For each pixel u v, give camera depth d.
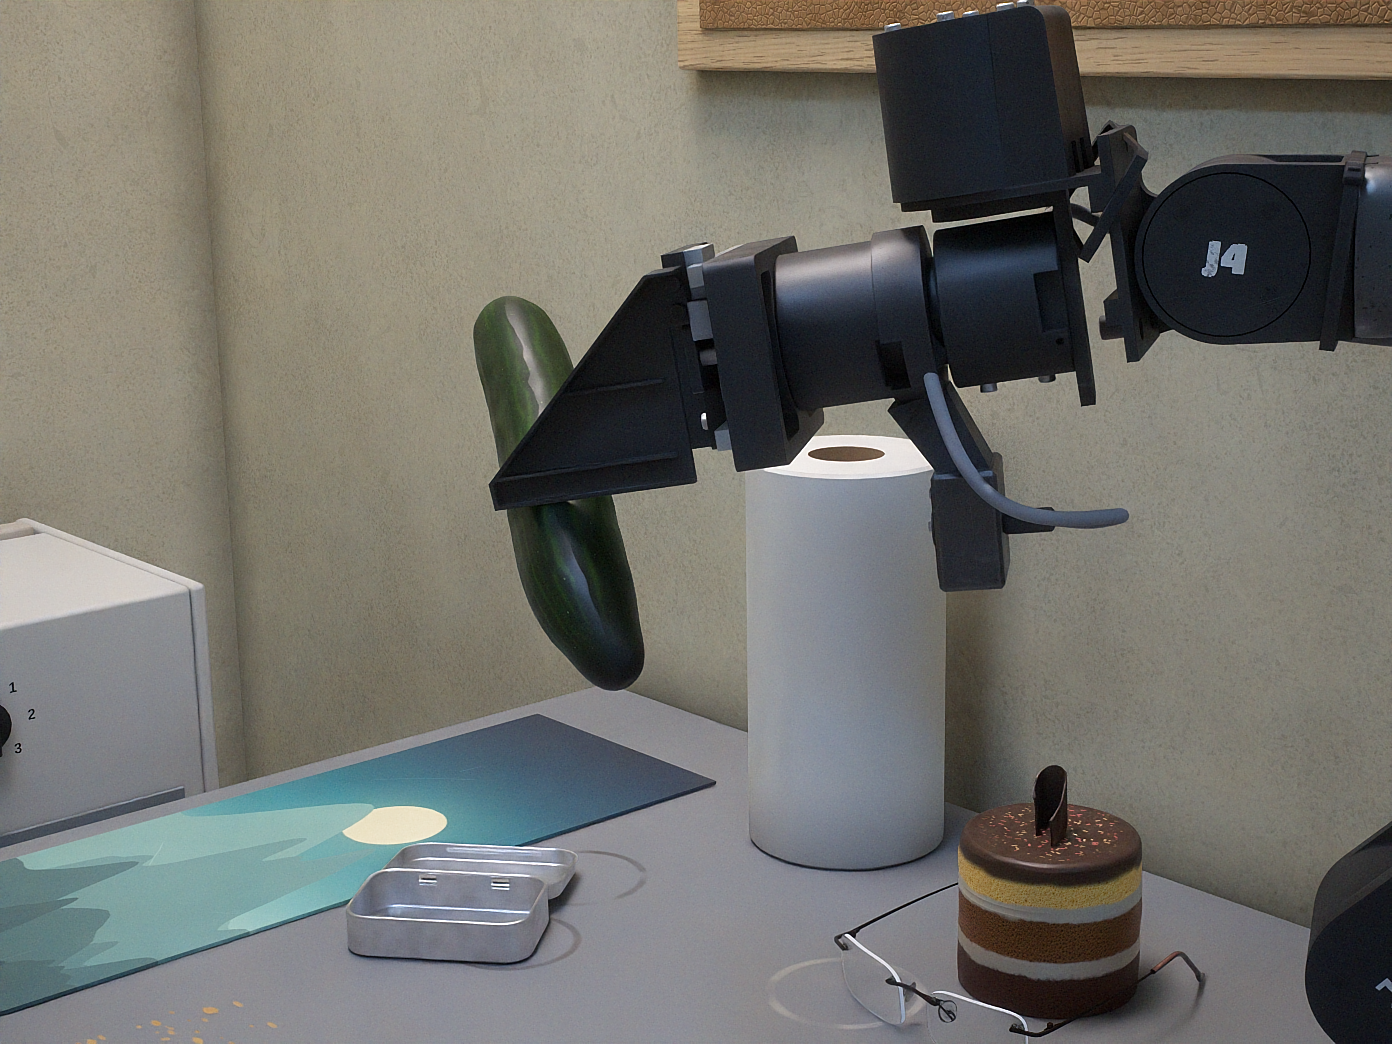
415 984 1.050
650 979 1.051
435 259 1.597
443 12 1.539
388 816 1.262
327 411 1.747
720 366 0.730
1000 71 0.714
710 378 0.756
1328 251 0.700
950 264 0.737
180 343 1.843
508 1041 0.990
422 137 1.584
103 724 1.487
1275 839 1.112
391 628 1.728
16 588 1.517
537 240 1.499
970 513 0.754
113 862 1.201
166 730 1.520
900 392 0.753
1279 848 1.111
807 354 0.747
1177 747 1.150
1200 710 1.134
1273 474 1.076
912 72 0.723
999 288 0.731
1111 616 1.169
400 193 1.617
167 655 1.511
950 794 1.283
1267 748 1.106
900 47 0.724
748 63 1.288
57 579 1.539
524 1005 1.026
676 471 0.747
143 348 1.821
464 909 1.130
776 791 1.185
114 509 1.828
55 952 1.087
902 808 1.176
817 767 1.166
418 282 1.618
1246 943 1.081
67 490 1.797
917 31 0.718
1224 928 1.099
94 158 1.766
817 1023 1.003
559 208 1.475
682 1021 1.007
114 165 1.778
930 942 1.087
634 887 1.161
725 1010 1.017
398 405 1.667
